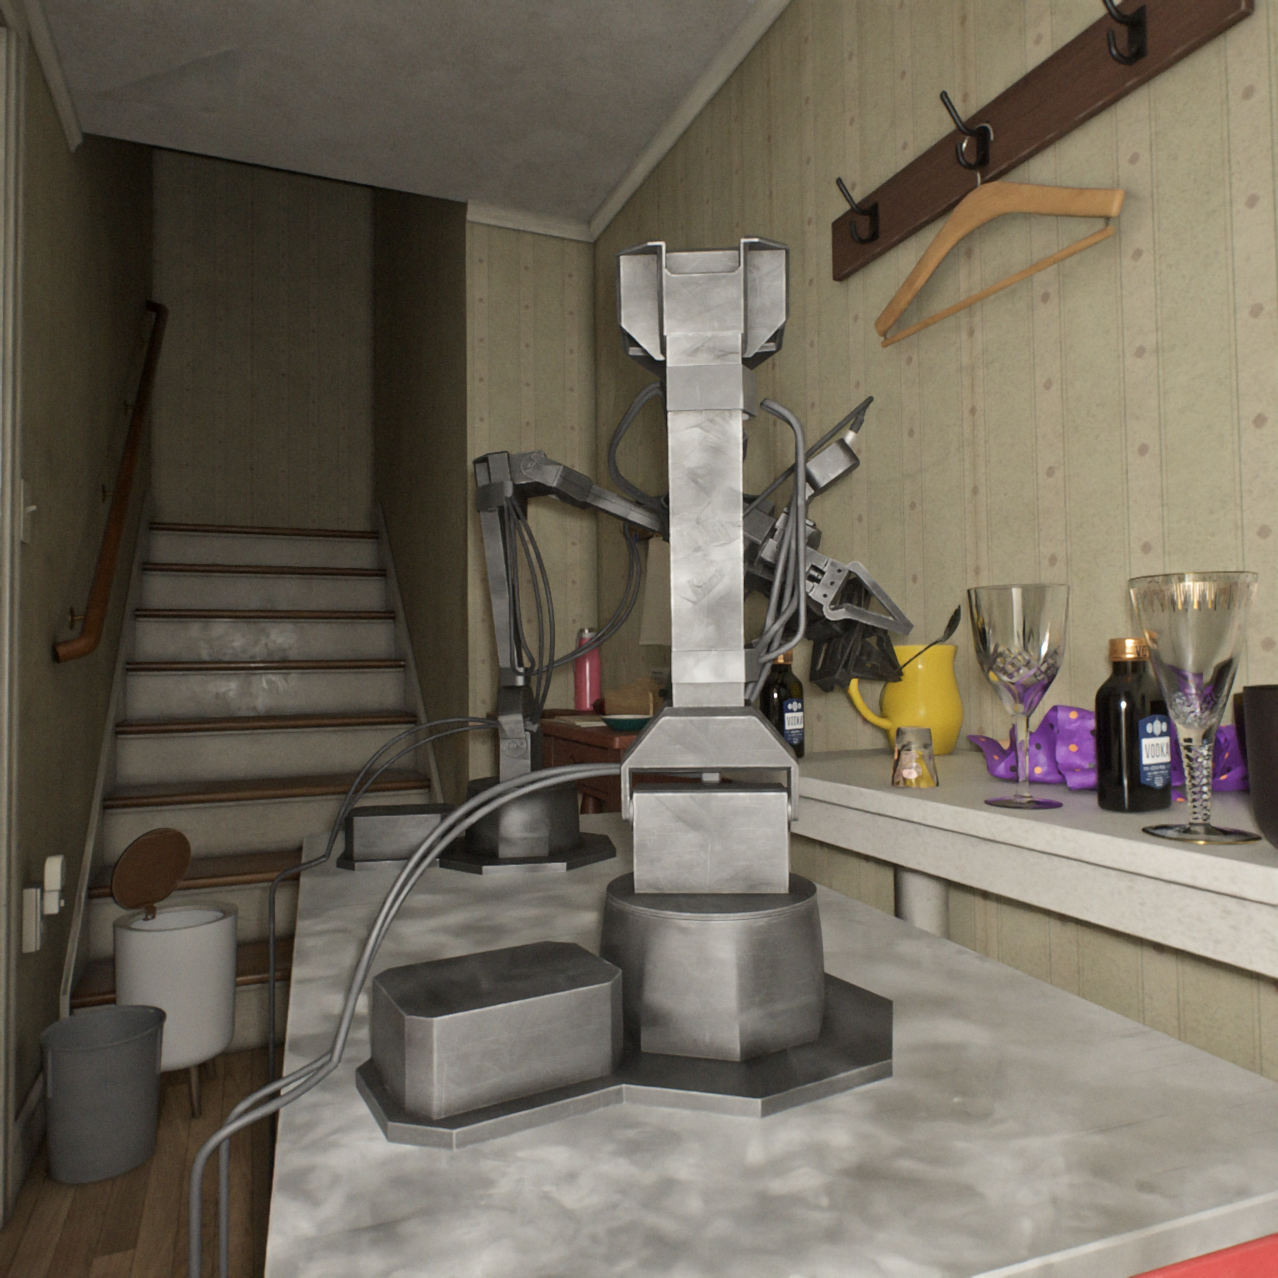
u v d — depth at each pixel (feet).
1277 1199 1.208
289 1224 1.169
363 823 3.237
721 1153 1.325
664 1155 1.322
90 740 8.094
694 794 1.747
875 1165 1.288
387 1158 1.323
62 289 6.837
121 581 10.055
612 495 3.413
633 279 1.704
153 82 6.568
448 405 9.035
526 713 3.367
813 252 5.370
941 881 4.119
